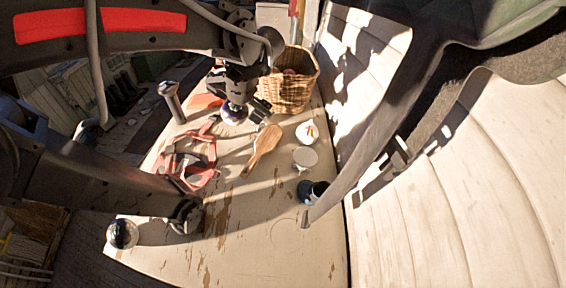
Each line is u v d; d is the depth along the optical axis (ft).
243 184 1.293
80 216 2.319
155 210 0.566
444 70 0.209
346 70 1.401
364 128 1.072
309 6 1.336
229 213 1.128
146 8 0.234
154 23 0.274
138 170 0.545
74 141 0.285
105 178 0.329
